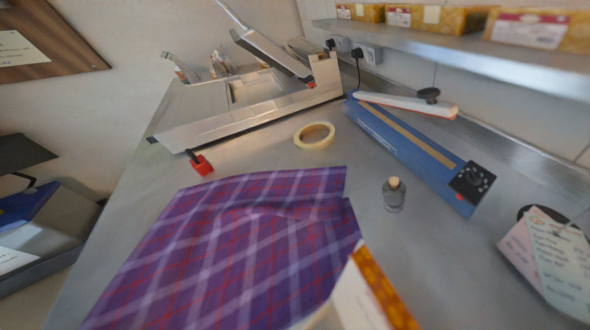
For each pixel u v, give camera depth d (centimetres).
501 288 23.2
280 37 114.0
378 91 71.2
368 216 31.0
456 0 36.3
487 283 23.6
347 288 19.4
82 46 69.8
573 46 14.5
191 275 24.4
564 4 25.3
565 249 25.8
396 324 14.2
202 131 44.1
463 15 20.8
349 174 38.4
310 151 43.9
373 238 28.2
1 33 59.3
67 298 22.7
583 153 30.0
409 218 30.7
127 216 31.3
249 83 68.8
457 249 26.9
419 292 23.0
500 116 38.5
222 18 93.2
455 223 29.9
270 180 37.1
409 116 57.1
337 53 91.1
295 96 56.0
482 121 42.3
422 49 19.4
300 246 27.2
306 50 58.7
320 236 28.2
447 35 22.7
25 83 66.5
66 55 68.4
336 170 39.2
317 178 37.5
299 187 35.7
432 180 33.7
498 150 40.3
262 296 22.6
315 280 23.9
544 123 32.7
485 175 31.7
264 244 27.5
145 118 90.3
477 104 41.6
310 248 27.0
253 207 30.7
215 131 45.9
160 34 82.2
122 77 80.3
